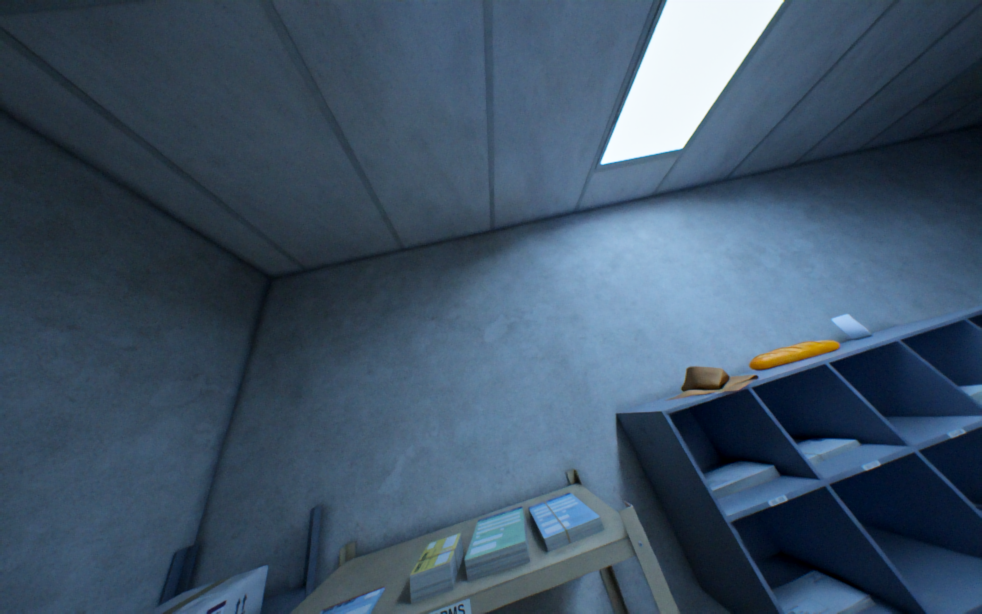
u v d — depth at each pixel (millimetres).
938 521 596
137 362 761
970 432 672
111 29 567
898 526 661
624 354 1060
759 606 521
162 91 670
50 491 567
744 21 880
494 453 886
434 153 1007
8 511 515
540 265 1342
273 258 1260
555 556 469
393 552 707
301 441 933
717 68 1001
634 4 765
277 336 1177
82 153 735
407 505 818
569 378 1016
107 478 651
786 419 858
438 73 788
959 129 1884
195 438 859
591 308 1187
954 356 812
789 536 684
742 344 1062
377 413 975
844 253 1300
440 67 776
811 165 1721
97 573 602
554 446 890
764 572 671
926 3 994
